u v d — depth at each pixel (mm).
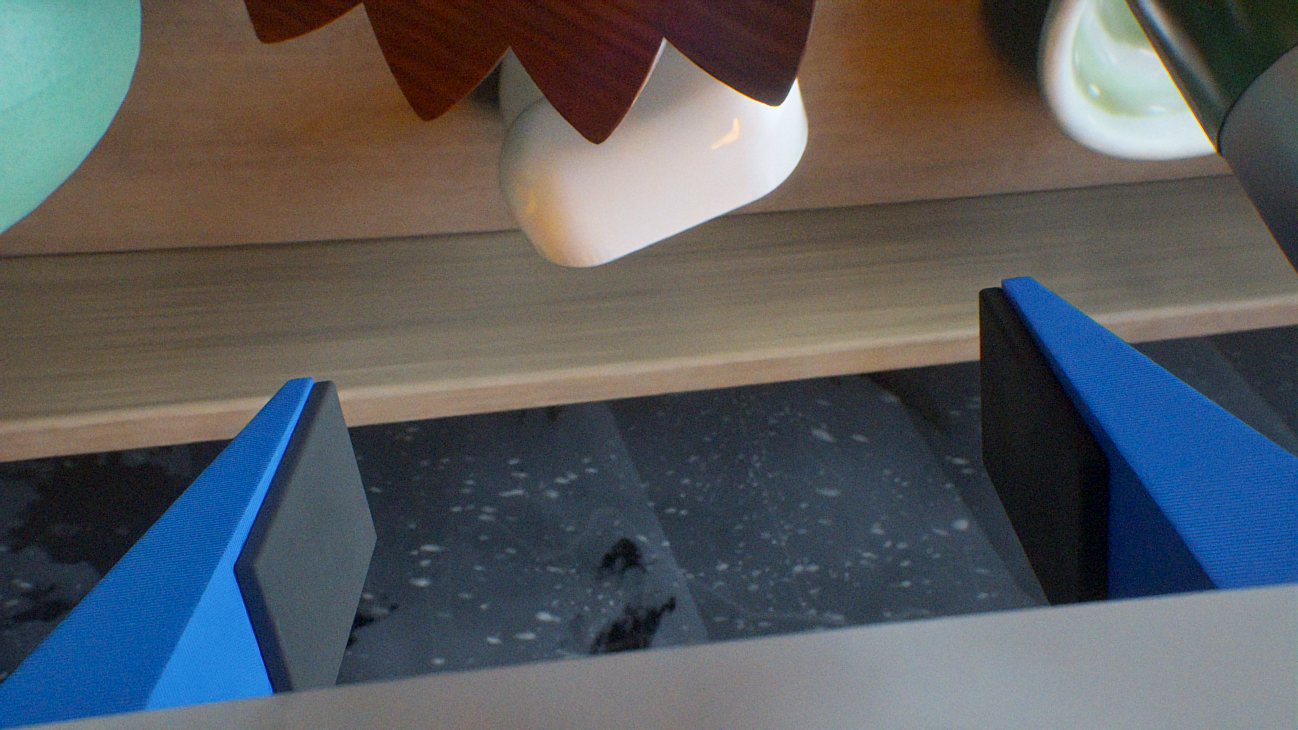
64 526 308
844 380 380
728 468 350
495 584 309
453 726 55
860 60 270
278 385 257
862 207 312
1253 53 134
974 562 341
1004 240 315
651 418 358
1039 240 317
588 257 207
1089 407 104
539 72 152
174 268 265
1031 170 316
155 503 316
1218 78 137
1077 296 310
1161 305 314
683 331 283
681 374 282
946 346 300
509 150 202
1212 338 416
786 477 351
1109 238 322
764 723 52
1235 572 83
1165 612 54
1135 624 54
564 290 282
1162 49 145
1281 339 420
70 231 256
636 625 307
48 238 256
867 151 294
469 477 330
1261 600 54
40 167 177
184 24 223
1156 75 277
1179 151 282
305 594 117
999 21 271
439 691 57
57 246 258
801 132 203
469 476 330
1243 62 134
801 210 307
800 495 347
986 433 133
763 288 293
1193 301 317
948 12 265
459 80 155
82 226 255
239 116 242
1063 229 321
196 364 255
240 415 255
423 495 324
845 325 293
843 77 273
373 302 271
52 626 290
